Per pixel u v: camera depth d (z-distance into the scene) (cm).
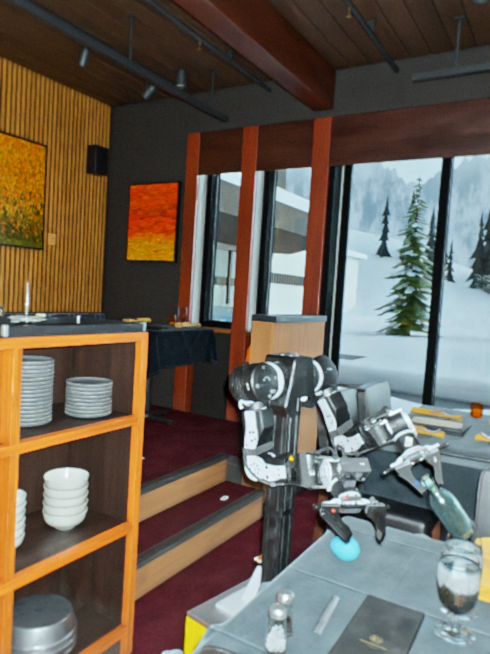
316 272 414.7
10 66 424.7
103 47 320.8
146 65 417.2
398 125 381.6
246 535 321.5
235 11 286.1
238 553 298.6
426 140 372.1
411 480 137.5
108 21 350.8
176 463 335.4
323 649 103.0
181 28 336.0
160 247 486.6
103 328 186.8
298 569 132.7
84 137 494.0
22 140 434.3
